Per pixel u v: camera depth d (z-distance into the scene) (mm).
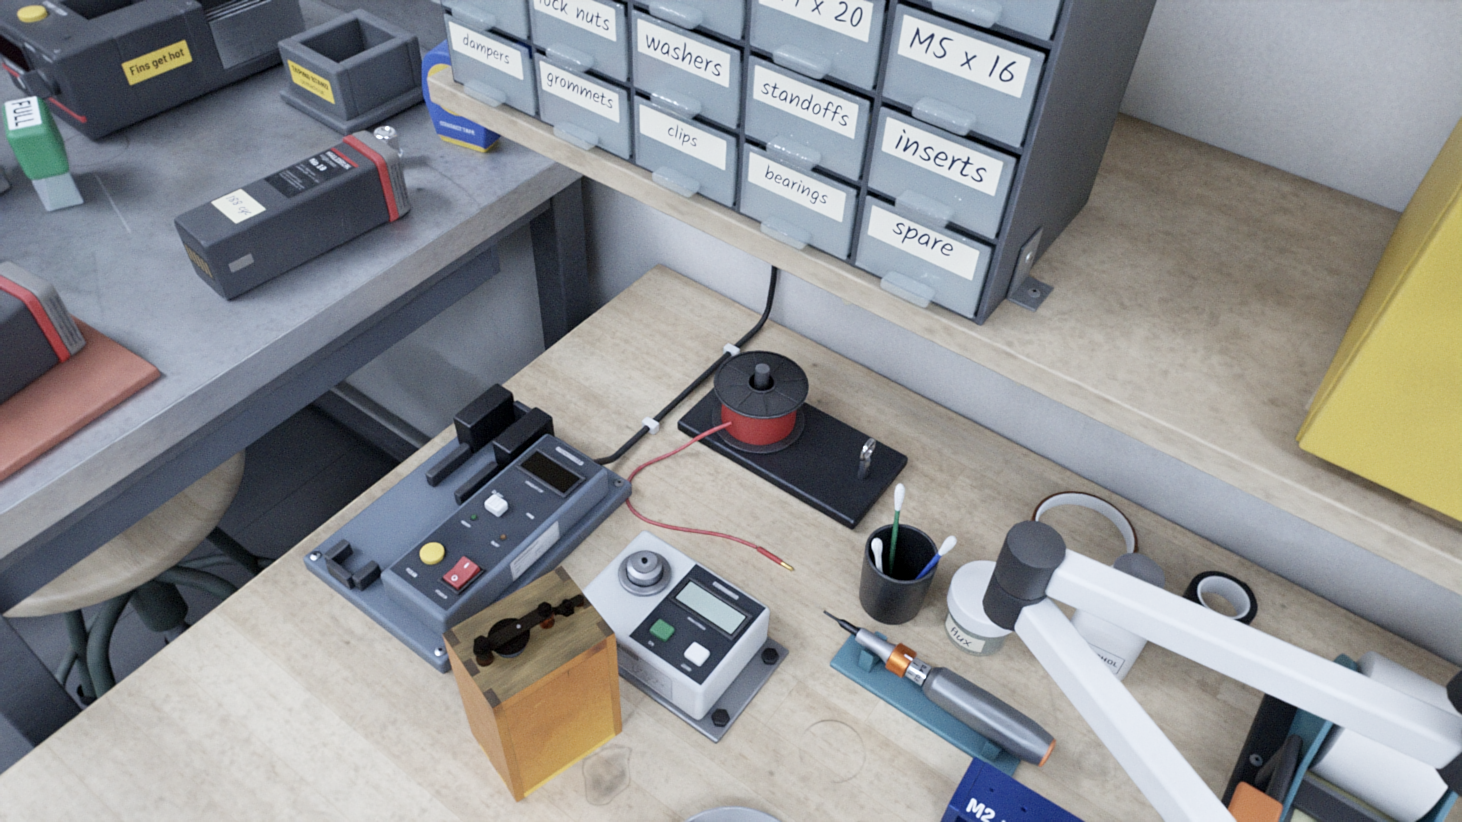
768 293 990
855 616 789
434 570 747
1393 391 428
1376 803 635
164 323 777
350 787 684
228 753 696
